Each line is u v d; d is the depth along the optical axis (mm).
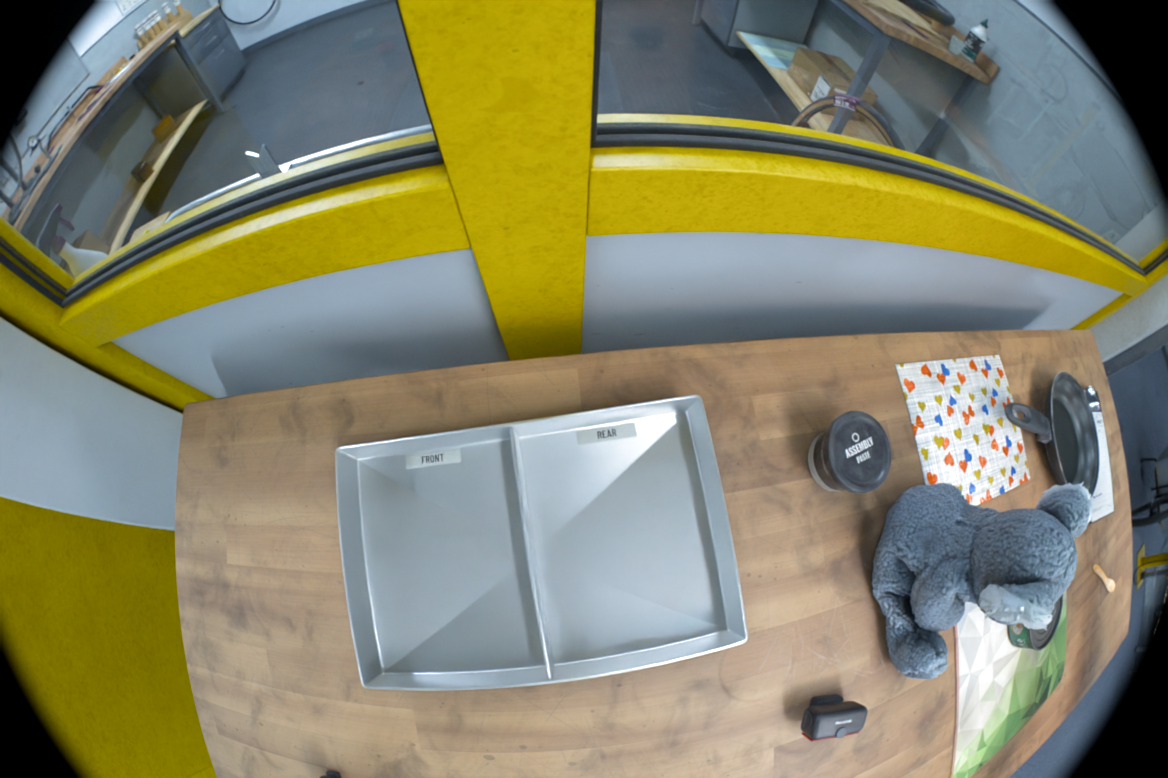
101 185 1268
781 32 1655
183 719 512
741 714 282
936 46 693
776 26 1620
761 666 296
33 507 315
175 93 1560
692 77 1767
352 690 286
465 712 285
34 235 804
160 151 1524
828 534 331
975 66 712
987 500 332
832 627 303
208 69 1639
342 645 299
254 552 321
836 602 311
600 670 271
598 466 348
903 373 379
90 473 337
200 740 524
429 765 265
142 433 465
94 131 1038
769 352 386
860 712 241
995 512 237
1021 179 783
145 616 553
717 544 322
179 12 1210
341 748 264
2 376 172
